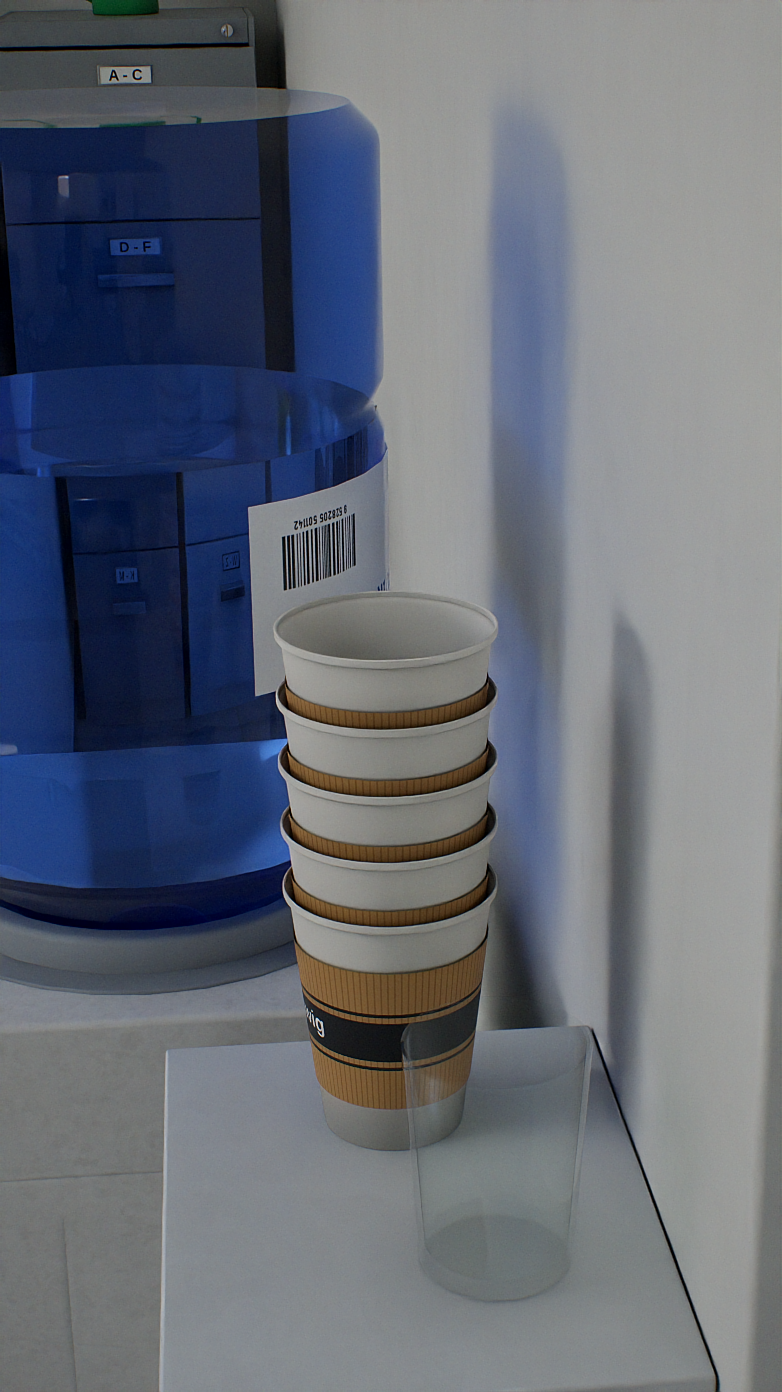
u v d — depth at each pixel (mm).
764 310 639
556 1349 779
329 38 2620
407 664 816
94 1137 1078
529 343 1107
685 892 787
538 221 1060
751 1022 695
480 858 871
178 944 1095
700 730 750
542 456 1081
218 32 3851
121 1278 1108
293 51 3579
